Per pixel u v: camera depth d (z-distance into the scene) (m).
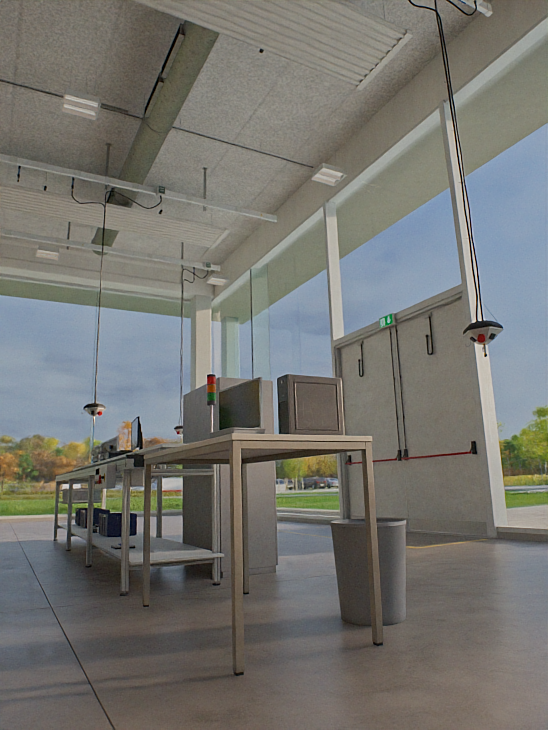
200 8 5.755
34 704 1.657
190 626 2.619
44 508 17.816
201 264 12.680
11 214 11.485
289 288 14.742
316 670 1.939
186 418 5.005
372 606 2.253
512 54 6.461
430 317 7.317
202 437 4.581
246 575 3.401
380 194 10.019
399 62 7.599
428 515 7.047
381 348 8.219
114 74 7.656
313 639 2.339
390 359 8.007
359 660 2.033
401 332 7.832
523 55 6.674
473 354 6.475
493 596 3.035
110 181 9.048
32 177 10.147
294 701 1.659
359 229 11.405
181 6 5.688
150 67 7.557
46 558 5.351
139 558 3.564
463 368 6.717
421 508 7.174
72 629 2.588
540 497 17.387
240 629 1.944
